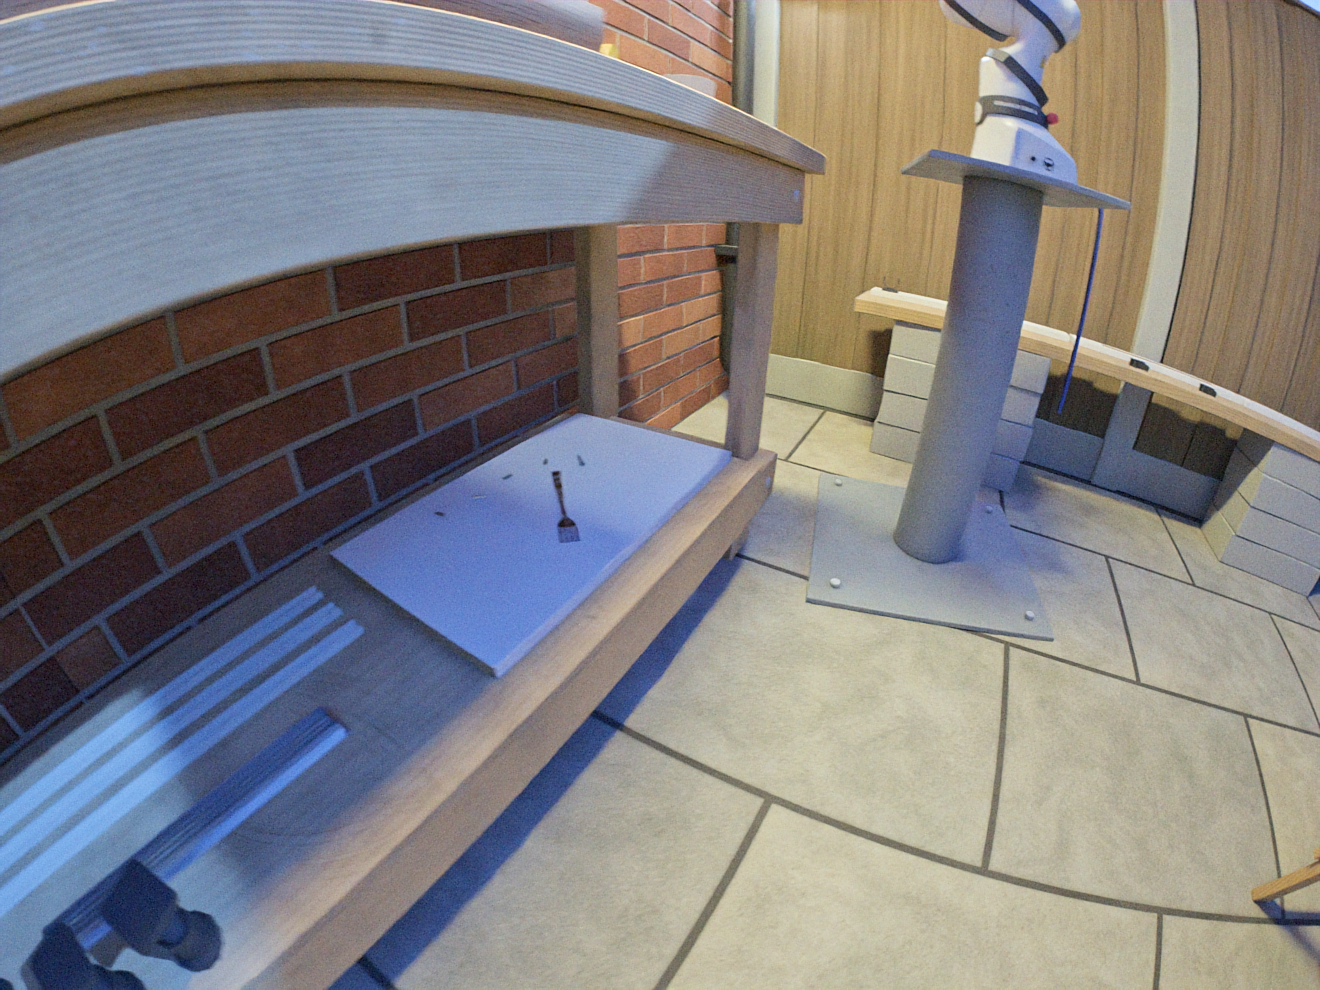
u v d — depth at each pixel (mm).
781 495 1262
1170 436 1163
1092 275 699
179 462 465
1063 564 1006
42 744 287
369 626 542
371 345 674
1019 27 516
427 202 235
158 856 251
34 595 310
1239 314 877
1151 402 1161
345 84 168
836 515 1164
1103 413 1279
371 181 203
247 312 496
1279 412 877
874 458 1453
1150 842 428
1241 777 448
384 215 216
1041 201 651
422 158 221
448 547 650
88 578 373
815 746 668
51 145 74
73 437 337
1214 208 805
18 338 88
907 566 999
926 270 1413
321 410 632
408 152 213
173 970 177
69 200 90
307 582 597
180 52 92
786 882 498
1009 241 684
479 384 884
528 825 561
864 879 491
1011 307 736
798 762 646
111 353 358
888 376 1352
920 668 782
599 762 649
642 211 400
